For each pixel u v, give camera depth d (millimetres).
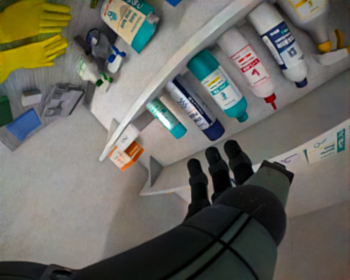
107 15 252
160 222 724
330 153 207
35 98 272
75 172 523
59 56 272
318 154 233
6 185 227
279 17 125
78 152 577
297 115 260
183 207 908
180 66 245
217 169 103
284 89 302
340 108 140
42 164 403
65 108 493
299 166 420
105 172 646
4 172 236
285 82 288
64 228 353
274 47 173
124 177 716
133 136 419
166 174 647
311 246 377
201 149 578
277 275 393
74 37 261
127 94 541
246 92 364
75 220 412
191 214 80
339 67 162
